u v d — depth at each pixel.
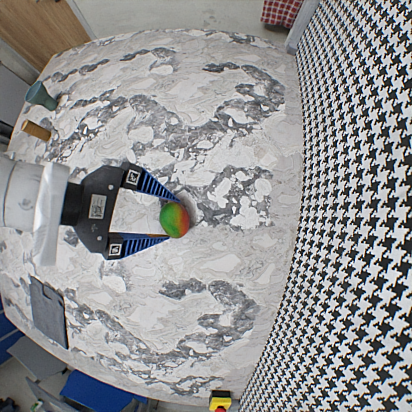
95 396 0.346
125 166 0.195
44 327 0.332
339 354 0.133
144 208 0.372
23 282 0.354
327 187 0.273
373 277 0.135
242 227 0.370
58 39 0.518
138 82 0.392
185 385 0.341
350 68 0.174
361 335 0.116
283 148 0.381
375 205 0.154
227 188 0.375
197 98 0.388
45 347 0.337
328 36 0.205
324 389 0.117
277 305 0.360
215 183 0.375
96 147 0.380
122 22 0.540
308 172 0.351
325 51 0.233
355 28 0.122
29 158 0.379
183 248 0.367
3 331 0.486
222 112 0.385
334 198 0.249
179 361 0.348
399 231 0.111
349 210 0.207
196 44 0.402
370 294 0.130
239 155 0.379
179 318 0.357
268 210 0.373
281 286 0.363
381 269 0.126
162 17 0.543
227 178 0.376
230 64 0.396
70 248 0.365
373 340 0.096
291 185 0.376
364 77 0.148
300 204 0.374
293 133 0.384
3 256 0.357
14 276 0.354
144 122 0.383
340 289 0.187
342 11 0.129
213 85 0.390
